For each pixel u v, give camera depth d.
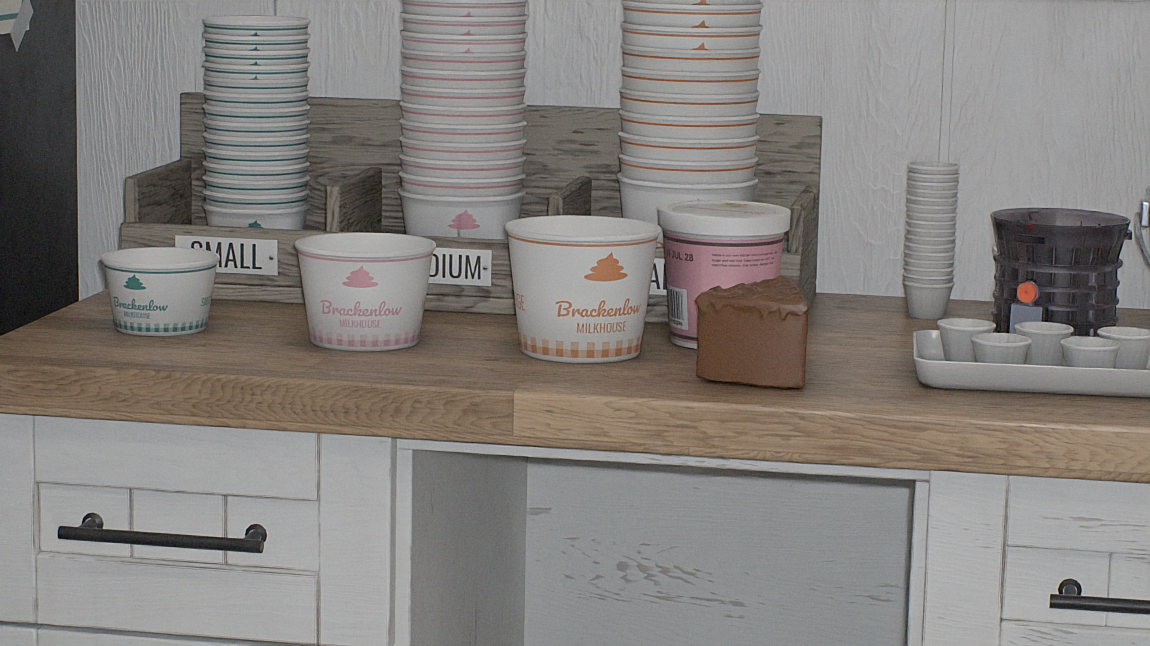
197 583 1.937
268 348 1.982
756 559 2.346
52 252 2.318
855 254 2.311
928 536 1.832
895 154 2.290
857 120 2.290
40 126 2.273
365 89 2.365
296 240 2.171
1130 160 2.254
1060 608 1.789
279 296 2.182
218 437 1.914
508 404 1.845
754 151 2.175
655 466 2.348
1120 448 1.773
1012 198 2.278
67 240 2.353
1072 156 2.262
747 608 2.356
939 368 1.873
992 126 2.270
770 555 2.343
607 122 2.268
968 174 2.281
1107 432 1.773
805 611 2.346
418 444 1.909
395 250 2.052
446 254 2.148
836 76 2.287
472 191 2.175
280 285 2.181
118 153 2.418
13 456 1.946
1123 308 2.250
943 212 2.154
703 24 2.111
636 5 2.128
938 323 1.958
